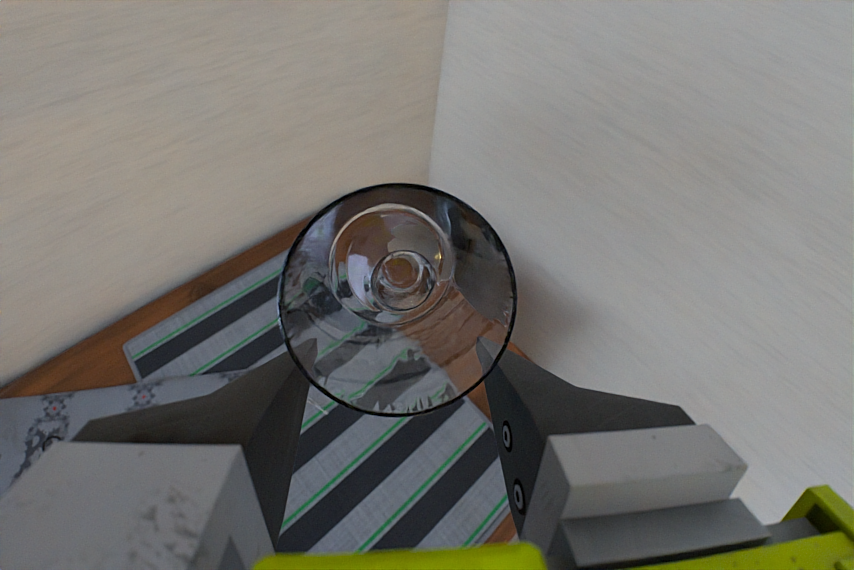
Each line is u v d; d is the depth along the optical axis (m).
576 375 0.666
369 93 0.456
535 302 0.644
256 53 0.329
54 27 0.219
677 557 0.059
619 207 0.422
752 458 0.456
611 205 0.429
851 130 0.238
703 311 0.407
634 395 0.574
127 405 0.336
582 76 0.372
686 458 0.065
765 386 0.393
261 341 0.388
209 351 0.376
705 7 0.266
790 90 0.253
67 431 0.317
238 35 0.307
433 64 0.499
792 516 0.071
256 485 0.071
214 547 0.053
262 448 0.075
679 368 0.477
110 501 0.053
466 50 0.464
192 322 0.393
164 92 0.296
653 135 0.350
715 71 0.284
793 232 0.300
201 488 0.056
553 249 0.541
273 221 0.488
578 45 0.357
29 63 0.221
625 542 0.060
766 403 0.402
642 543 0.060
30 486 0.053
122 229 0.347
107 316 0.396
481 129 0.521
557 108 0.414
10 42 0.207
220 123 0.350
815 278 0.304
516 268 0.634
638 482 0.061
